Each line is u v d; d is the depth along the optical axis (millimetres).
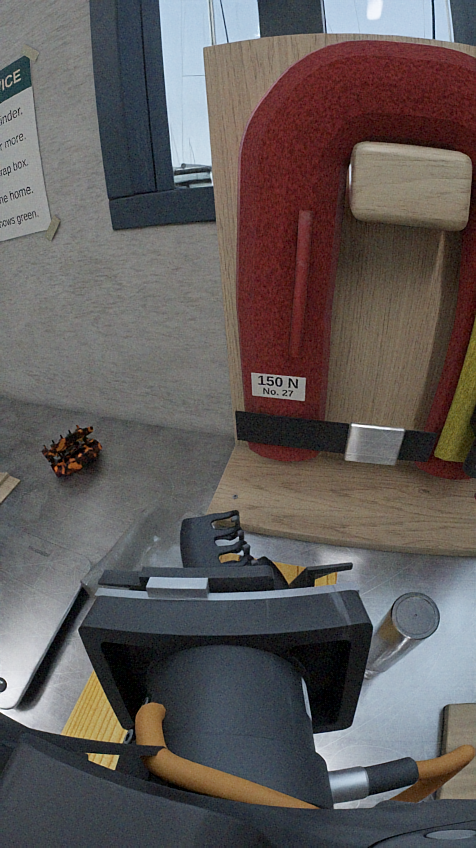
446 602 306
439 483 437
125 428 626
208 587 116
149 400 602
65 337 579
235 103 283
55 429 633
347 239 335
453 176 207
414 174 217
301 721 69
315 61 200
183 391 568
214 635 91
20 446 591
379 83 192
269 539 414
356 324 384
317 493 450
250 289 333
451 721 186
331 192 265
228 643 92
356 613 95
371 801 146
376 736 201
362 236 328
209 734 56
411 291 343
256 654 88
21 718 210
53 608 314
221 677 77
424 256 318
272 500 447
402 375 401
